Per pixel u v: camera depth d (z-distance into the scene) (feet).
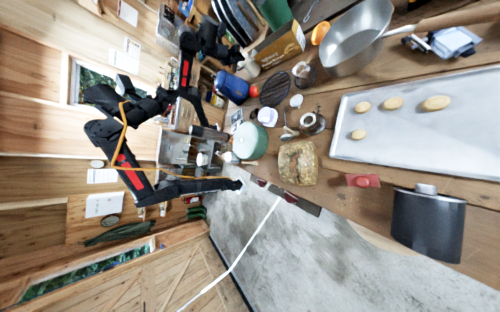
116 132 1.012
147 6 5.080
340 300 2.815
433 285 1.982
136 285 4.657
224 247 6.458
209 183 1.700
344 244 2.851
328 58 1.306
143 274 4.991
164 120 5.615
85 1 4.112
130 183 1.118
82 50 4.452
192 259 6.052
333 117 1.241
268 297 4.224
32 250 4.674
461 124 0.730
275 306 4.001
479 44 0.717
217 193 7.532
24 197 4.312
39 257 4.637
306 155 1.197
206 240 7.327
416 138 0.846
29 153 4.052
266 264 4.406
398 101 0.892
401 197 0.764
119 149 1.007
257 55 1.729
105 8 4.232
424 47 0.823
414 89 0.871
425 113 0.827
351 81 1.157
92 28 4.492
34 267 4.523
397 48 0.957
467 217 0.698
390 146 0.931
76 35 4.303
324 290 3.058
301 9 1.737
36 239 4.681
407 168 0.842
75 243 5.186
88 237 5.416
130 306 4.098
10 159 3.989
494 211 0.649
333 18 1.457
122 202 5.728
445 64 0.794
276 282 4.051
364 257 2.590
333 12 1.416
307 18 1.655
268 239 4.438
